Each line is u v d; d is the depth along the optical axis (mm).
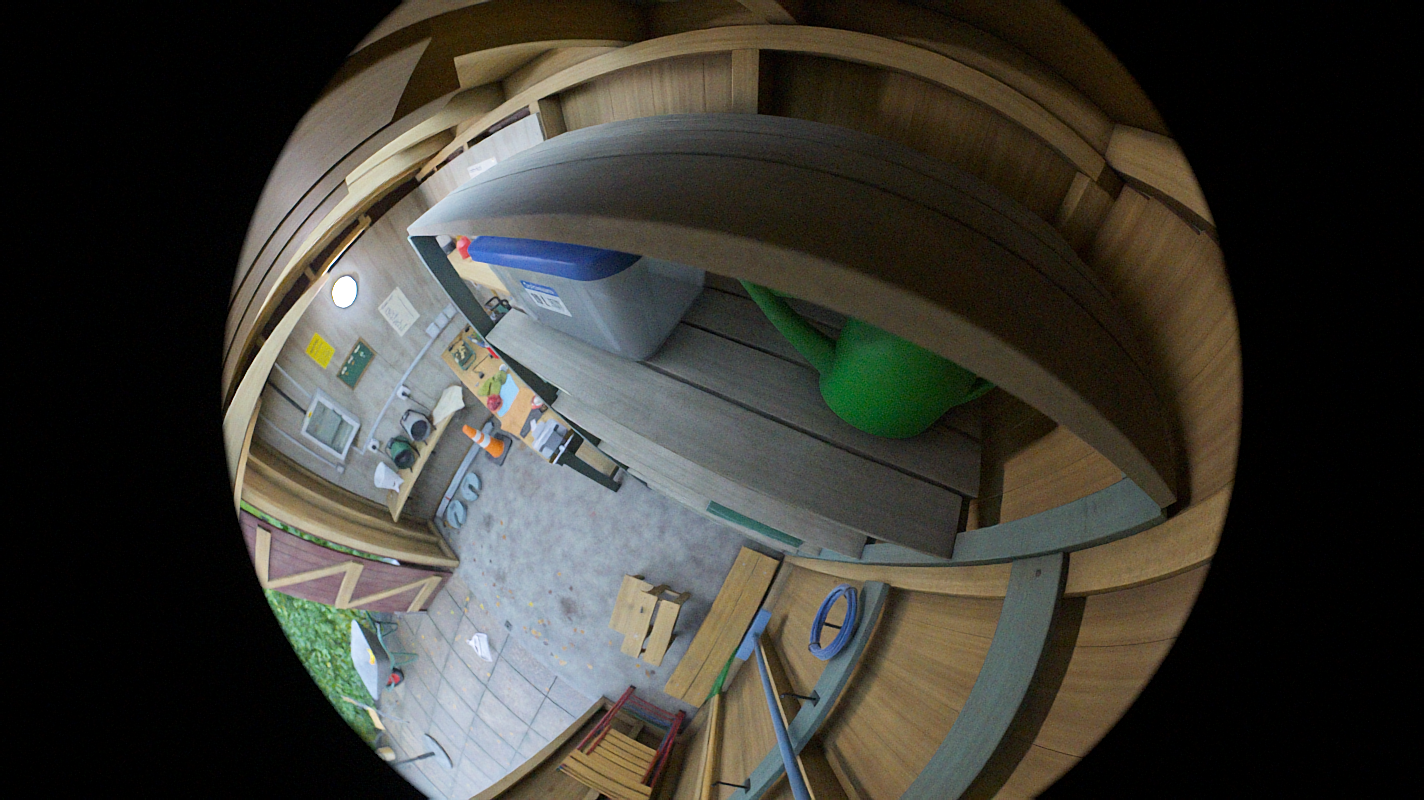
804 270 81
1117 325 84
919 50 128
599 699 993
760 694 726
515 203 126
